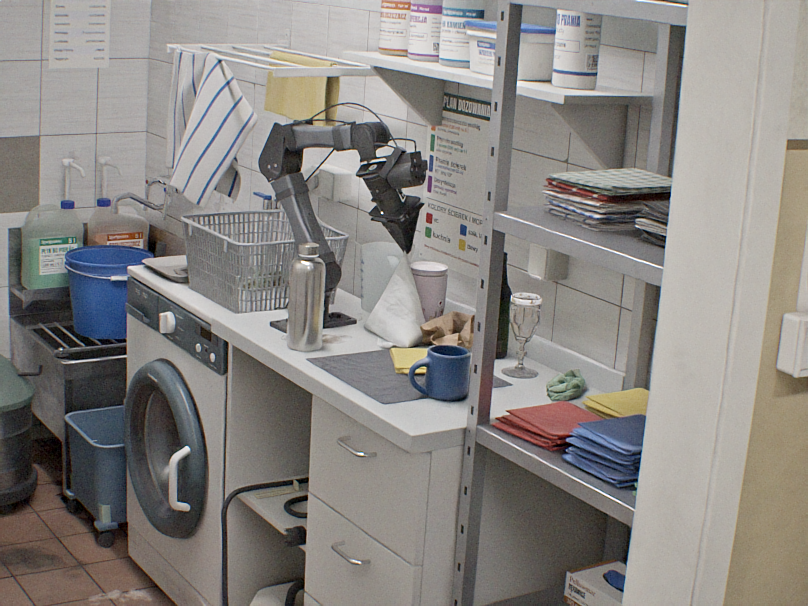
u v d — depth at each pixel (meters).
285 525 3.001
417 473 2.459
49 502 4.165
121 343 4.249
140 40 4.525
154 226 4.588
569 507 2.672
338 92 3.214
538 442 2.336
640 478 1.860
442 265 3.038
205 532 3.334
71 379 4.085
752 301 1.691
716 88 1.669
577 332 2.812
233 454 3.174
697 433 1.754
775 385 1.775
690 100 1.710
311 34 3.618
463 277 3.134
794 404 1.808
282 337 2.948
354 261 3.534
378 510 2.585
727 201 1.673
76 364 4.080
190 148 3.307
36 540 3.896
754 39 1.607
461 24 2.789
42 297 4.393
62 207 4.426
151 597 3.616
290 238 3.506
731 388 1.710
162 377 3.362
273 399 3.196
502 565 2.614
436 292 2.990
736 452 1.748
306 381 2.723
